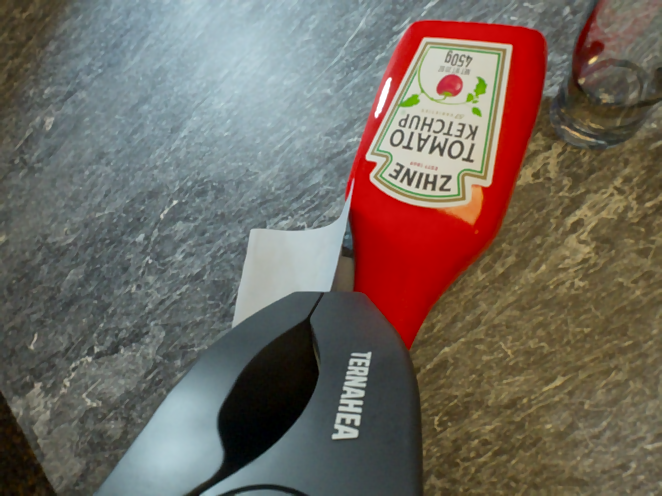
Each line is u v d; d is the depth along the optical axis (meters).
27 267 0.325
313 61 0.261
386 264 0.179
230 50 0.288
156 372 0.260
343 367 0.091
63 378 0.288
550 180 0.197
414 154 0.176
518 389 0.185
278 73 0.269
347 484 0.065
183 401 0.086
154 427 0.080
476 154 0.166
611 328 0.177
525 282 0.193
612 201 0.186
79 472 0.268
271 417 0.110
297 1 0.275
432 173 0.172
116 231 0.296
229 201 0.264
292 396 0.119
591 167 0.191
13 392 0.305
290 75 0.265
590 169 0.191
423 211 0.172
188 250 0.268
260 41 0.280
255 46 0.281
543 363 0.184
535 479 0.176
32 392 0.297
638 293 0.175
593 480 0.169
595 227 0.186
